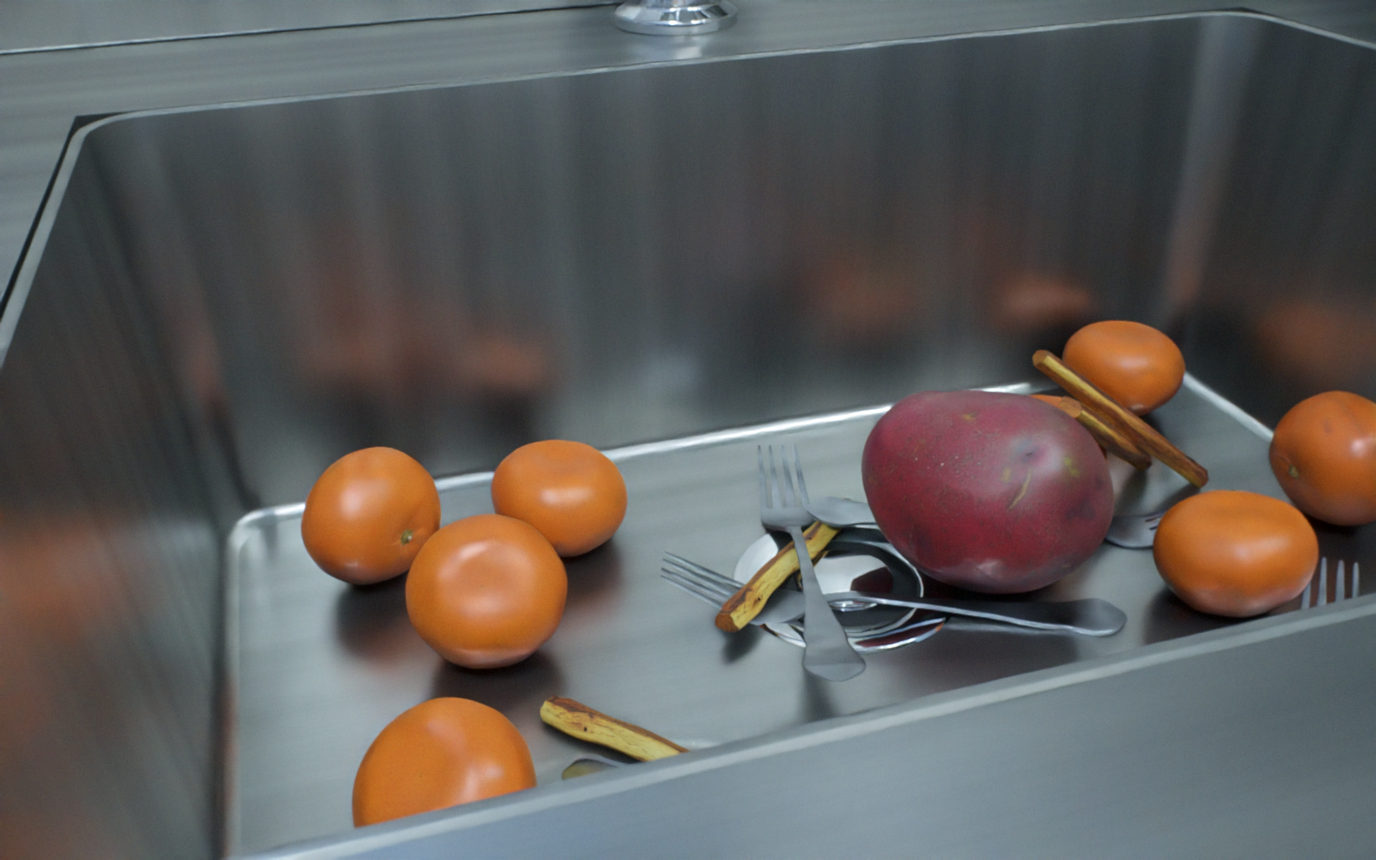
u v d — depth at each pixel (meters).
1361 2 0.554
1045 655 0.429
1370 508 0.468
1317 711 0.165
